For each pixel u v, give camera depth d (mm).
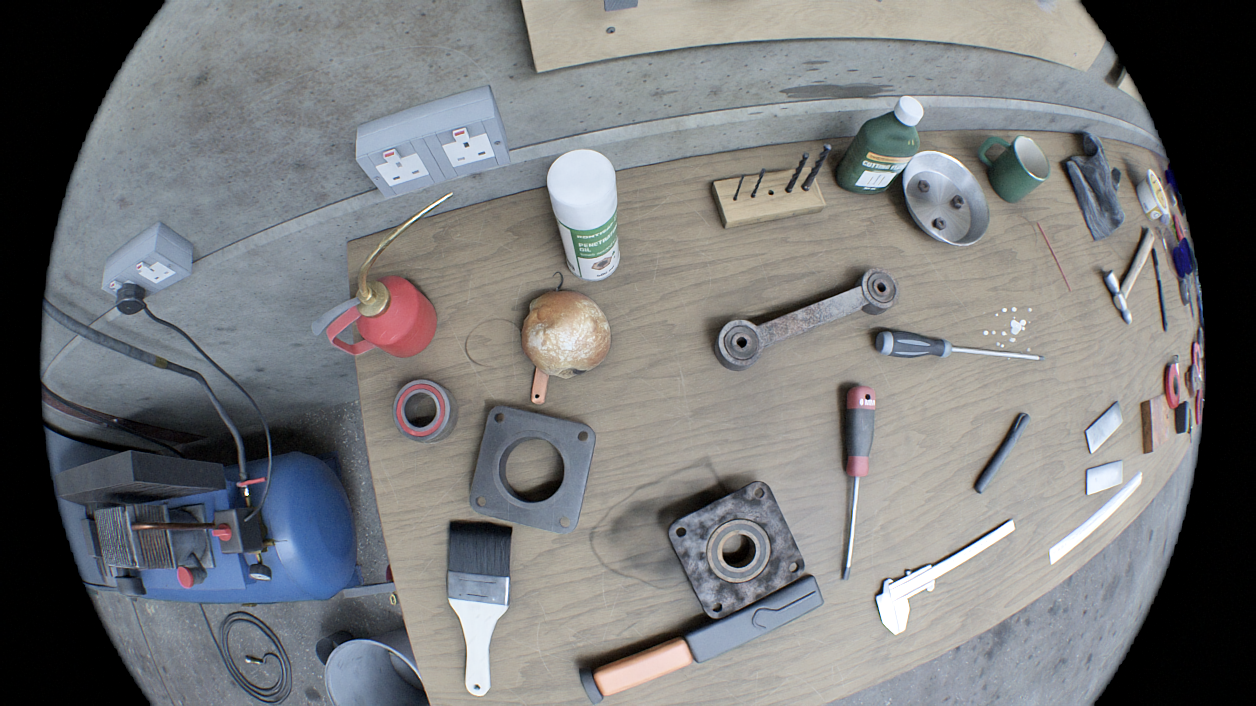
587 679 562
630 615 616
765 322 685
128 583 668
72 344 624
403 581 624
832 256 703
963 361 672
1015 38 456
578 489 611
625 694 594
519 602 619
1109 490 625
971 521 628
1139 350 672
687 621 613
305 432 1581
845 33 470
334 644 1439
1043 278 698
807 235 709
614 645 608
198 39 289
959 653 1408
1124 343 675
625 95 582
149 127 347
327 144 516
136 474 708
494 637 610
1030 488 633
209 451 1567
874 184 689
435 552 632
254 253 664
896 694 1390
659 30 441
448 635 610
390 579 1127
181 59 297
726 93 611
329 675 1109
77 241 403
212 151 440
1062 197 730
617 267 701
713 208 717
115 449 1372
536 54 440
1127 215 730
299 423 1587
